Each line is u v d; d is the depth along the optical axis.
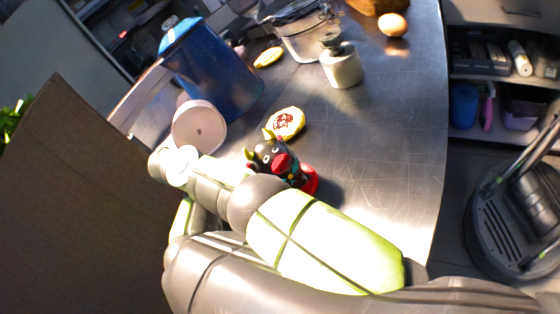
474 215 0.597
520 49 0.501
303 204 0.054
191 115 0.326
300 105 0.334
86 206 0.101
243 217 0.057
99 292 0.101
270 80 0.436
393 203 0.181
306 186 0.228
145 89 0.497
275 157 0.184
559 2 0.187
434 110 0.213
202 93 0.362
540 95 0.564
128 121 0.473
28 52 0.544
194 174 0.070
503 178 0.539
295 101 0.347
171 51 0.307
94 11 0.969
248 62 0.575
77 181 0.097
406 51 0.295
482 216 0.576
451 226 0.811
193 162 0.074
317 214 0.050
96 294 0.098
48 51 0.659
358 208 0.196
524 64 0.469
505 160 0.618
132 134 0.457
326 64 0.283
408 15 0.359
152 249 0.141
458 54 0.700
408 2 0.373
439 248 0.787
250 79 0.396
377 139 0.231
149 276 0.137
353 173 0.221
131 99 0.471
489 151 0.881
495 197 0.579
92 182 0.105
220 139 0.369
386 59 0.305
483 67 0.596
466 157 0.944
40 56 0.622
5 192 0.052
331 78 0.303
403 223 0.166
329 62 0.280
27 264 0.058
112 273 0.112
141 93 0.490
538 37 0.448
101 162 0.110
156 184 0.143
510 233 0.478
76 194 0.096
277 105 0.365
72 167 0.093
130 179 0.127
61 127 0.085
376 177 0.205
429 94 0.229
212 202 0.065
